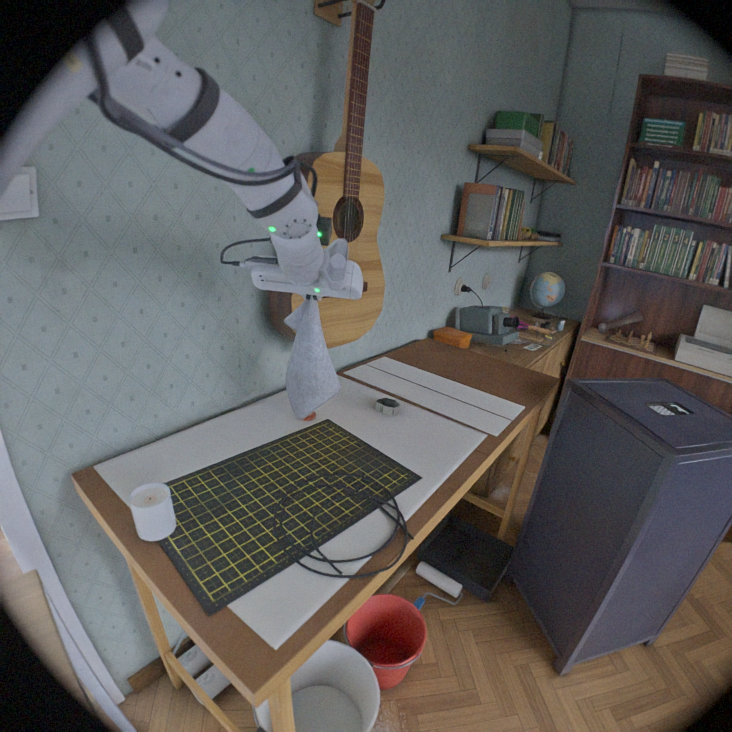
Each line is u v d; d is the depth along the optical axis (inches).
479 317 68.17
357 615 45.86
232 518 25.42
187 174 29.05
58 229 23.13
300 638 18.73
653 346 85.41
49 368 25.17
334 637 48.98
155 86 11.74
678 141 69.93
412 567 60.97
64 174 22.29
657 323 88.48
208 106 12.76
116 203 25.63
